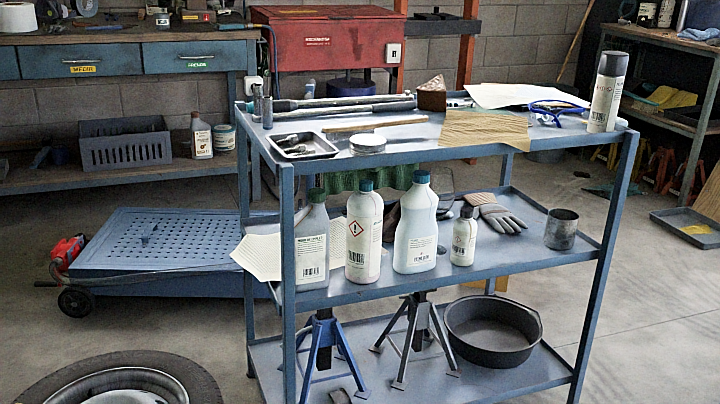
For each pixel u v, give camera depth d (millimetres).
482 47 4100
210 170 3067
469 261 1556
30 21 2586
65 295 2184
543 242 1702
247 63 2917
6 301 2307
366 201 1386
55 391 1645
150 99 3470
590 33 4274
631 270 2690
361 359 1867
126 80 3386
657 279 2627
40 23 2803
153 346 2093
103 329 2170
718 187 3163
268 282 1428
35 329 2157
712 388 1998
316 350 1660
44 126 3329
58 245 2295
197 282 2224
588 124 1533
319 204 1357
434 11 3579
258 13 3233
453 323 2020
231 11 3287
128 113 3457
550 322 2306
